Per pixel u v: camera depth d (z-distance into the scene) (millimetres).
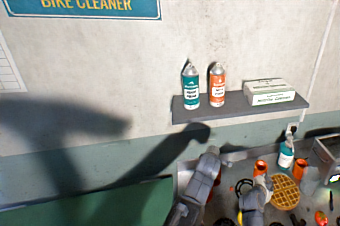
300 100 871
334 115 1234
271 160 1157
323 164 1016
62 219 788
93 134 814
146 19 670
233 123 1015
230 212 874
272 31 836
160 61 755
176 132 934
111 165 912
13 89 653
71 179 884
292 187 971
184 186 970
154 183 956
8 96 660
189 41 752
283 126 1140
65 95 711
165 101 841
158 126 889
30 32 598
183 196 460
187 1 685
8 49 600
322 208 919
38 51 626
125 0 627
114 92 758
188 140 978
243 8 754
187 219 421
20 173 799
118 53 698
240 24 780
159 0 655
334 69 1048
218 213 866
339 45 981
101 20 637
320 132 1274
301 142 1239
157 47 728
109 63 705
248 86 829
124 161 923
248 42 827
